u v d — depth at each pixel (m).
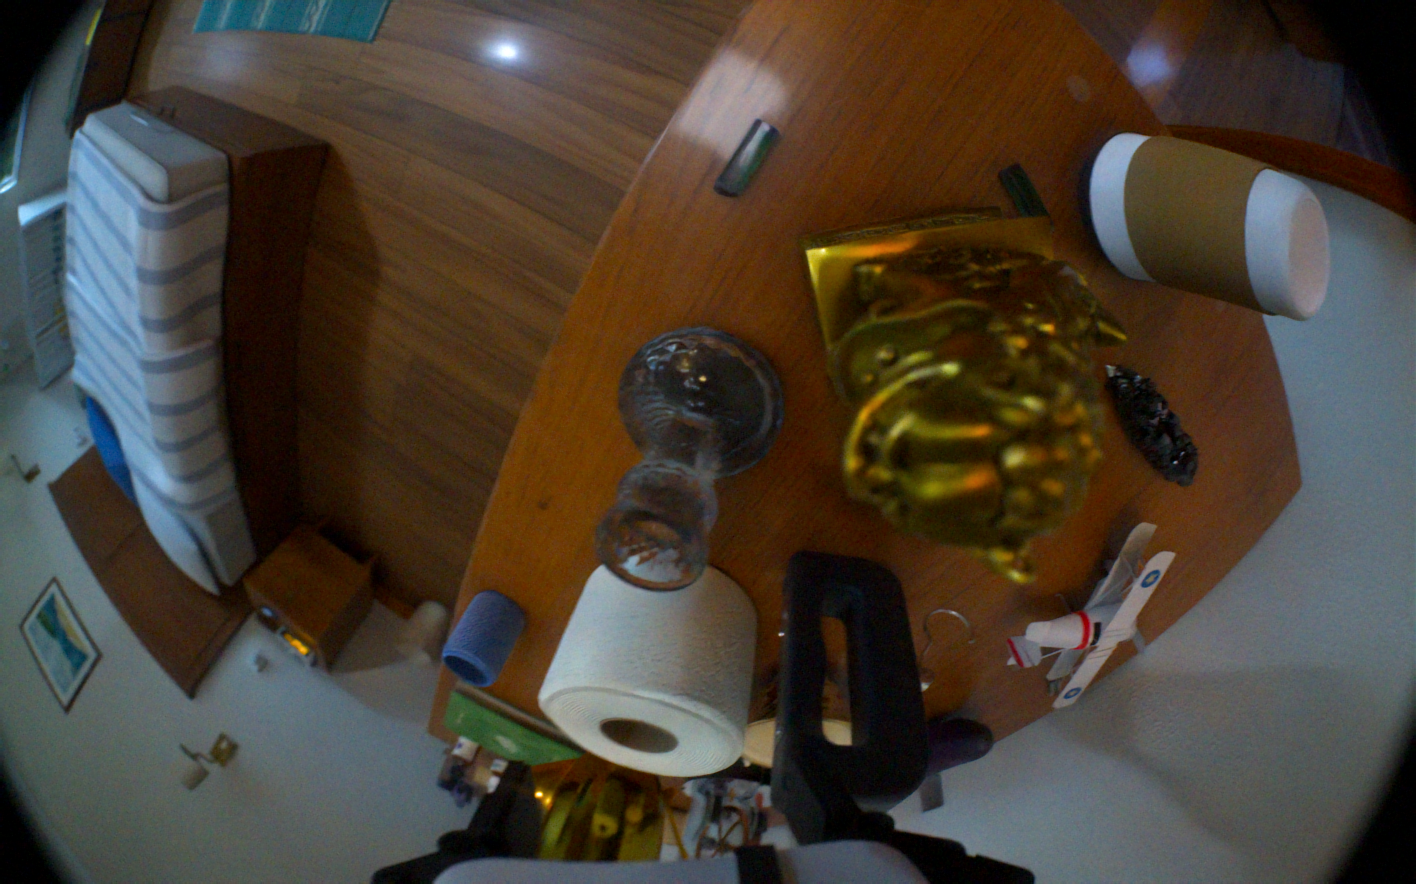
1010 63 0.115
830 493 0.237
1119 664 0.286
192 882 0.467
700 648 0.224
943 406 0.063
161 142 0.477
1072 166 0.131
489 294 1.163
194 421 0.878
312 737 1.369
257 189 0.771
